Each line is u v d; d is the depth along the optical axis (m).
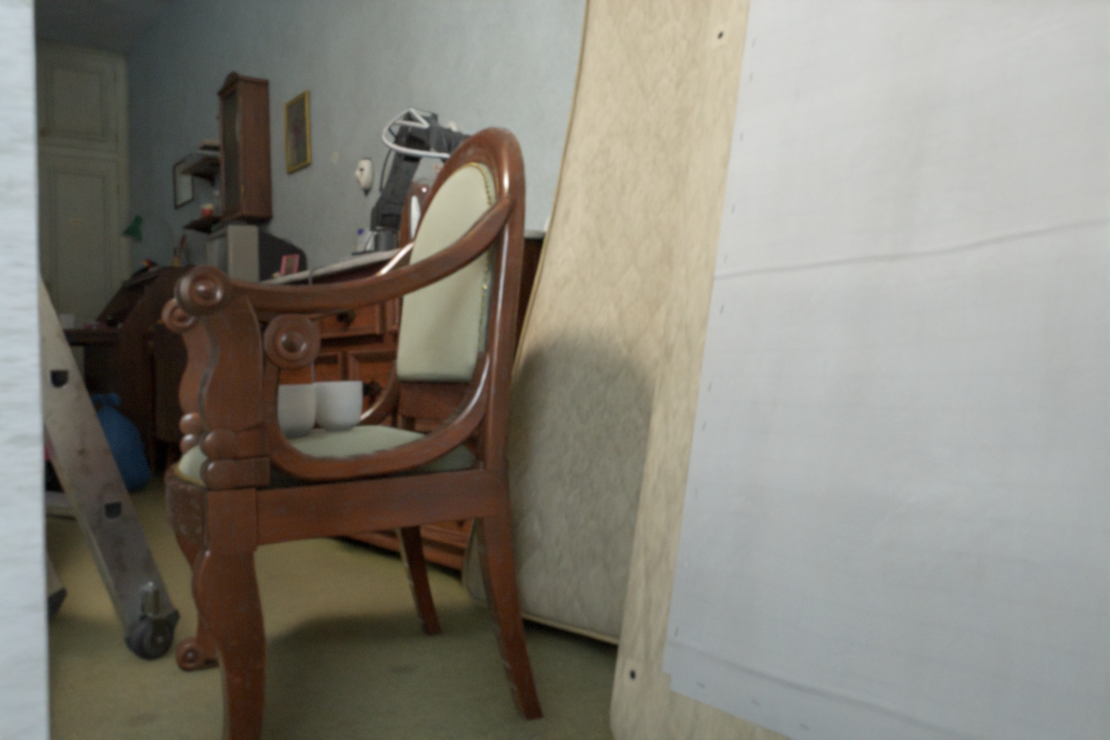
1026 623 0.747
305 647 1.681
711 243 1.150
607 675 1.477
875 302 0.933
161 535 2.903
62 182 6.151
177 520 1.227
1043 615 0.737
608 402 1.665
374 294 1.209
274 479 1.187
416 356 1.564
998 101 0.870
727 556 1.019
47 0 5.489
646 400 1.596
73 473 1.566
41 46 6.106
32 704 0.413
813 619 0.911
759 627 0.961
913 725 0.802
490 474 1.285
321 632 1.774
